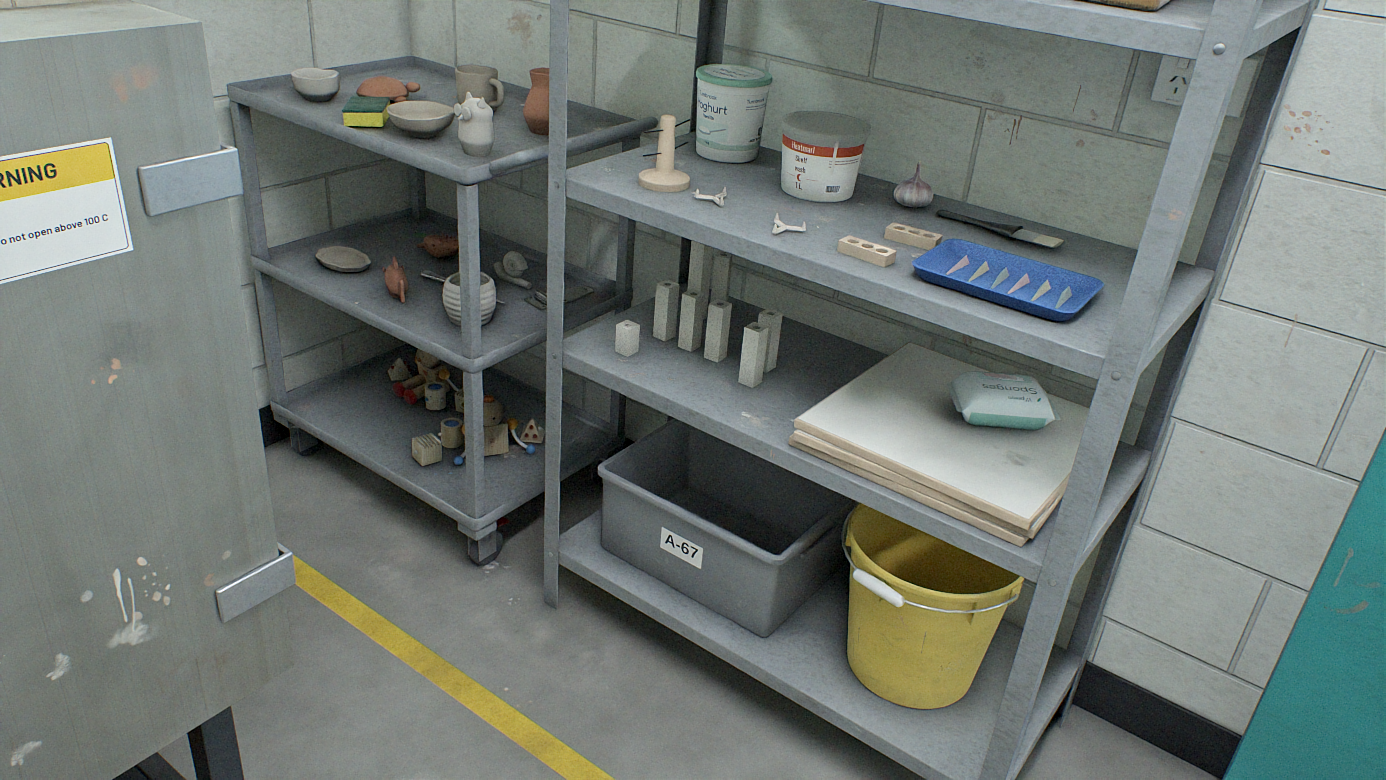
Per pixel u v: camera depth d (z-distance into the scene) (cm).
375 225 239.0
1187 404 159.9
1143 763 179.5
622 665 190.3
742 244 144.8
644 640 196.4
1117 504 147.5
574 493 235.8
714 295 194.4
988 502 137.5
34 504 84.0
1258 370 152.1
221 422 95.4
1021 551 136.2
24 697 89.3
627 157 172.5
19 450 81.6
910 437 150.4
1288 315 147.2
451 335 195.9
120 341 85.0
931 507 143.1
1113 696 184.7
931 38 164.1
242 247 221.0
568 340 179.0
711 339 174.8
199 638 102.0
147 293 85.4
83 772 96.7
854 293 136.6
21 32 73.8
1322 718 146.6
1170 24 103.8
